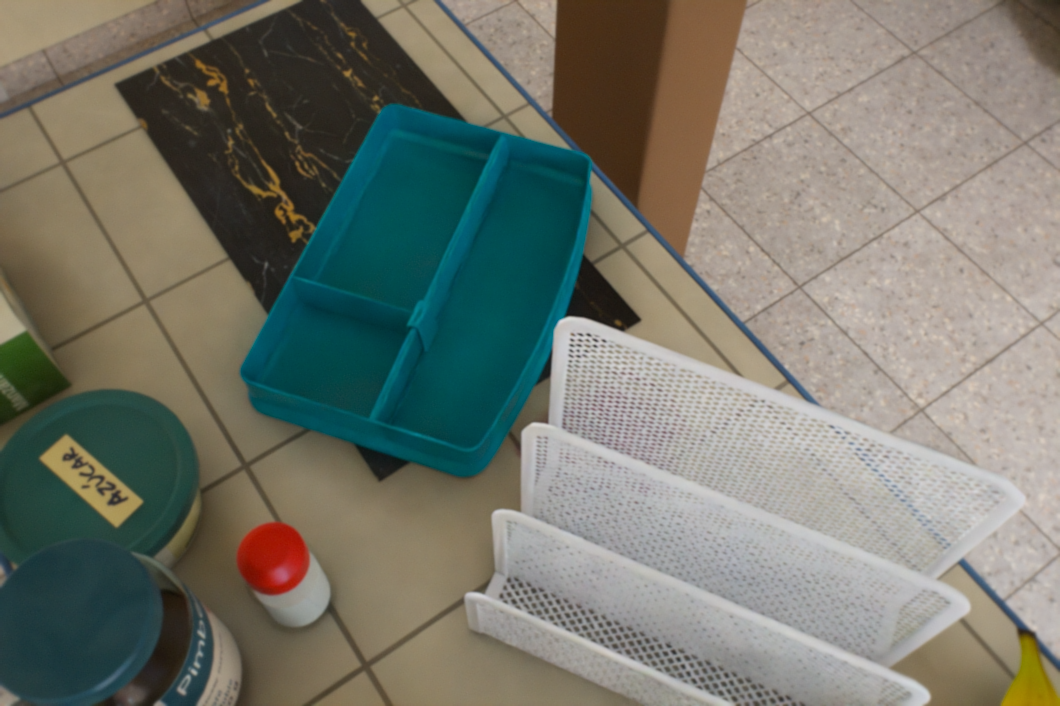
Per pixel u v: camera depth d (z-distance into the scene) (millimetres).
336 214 706
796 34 2126
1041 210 1897
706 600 485
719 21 1099
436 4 844
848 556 468
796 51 2101
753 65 2080
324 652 576
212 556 604
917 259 1839
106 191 742
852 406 1687
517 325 680
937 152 1966
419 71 802
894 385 1708
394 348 670
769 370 671
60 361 670
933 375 1718
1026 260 1839
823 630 562
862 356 1736
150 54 812
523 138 725
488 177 713
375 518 617
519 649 578
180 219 730
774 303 1789
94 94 790
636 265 712
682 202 1380
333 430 638
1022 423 1674
